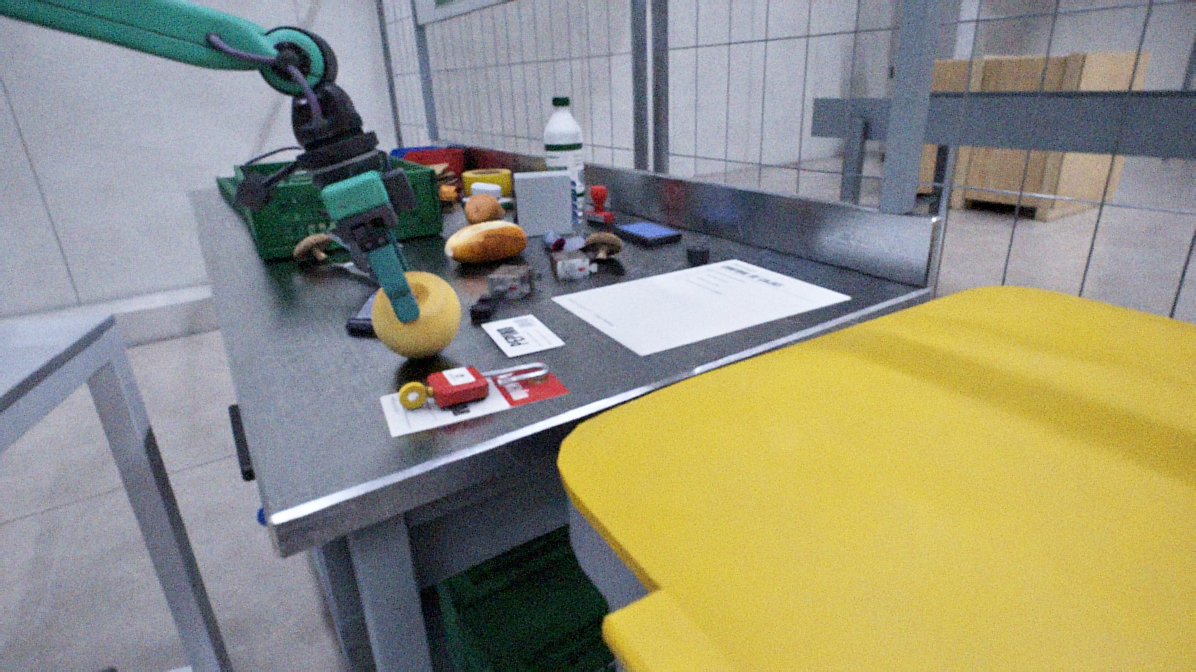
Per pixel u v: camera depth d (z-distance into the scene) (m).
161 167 2.894
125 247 2.902
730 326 0.678
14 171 2.624
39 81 2.591
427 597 1.148
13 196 2.644
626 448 0.359
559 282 0.854
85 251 2.826
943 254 3.927
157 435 2.175
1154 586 0.227
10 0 0.443
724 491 0.304
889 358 0.413
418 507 0.499
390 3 3.233
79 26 0.457
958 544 0.252
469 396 0.529
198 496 1.836
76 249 2.806
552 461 0.562
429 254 1.022
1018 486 0.283
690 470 0.323
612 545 0.331
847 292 0.773
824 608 0.244
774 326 0.677
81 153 2.726
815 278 0.830
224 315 0.776
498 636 0.887
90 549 1.636
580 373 0.586
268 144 3.105
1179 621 0.212
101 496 1.853
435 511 0.509
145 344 2.974
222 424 2.231
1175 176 6.221
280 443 0.488
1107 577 0.231
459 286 0.853
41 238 2.730
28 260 2.726
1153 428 0.324
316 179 0.534
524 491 0.612
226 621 1.396
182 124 2.894
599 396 0.542
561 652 0.848
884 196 0.770
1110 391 0.361
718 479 0.310
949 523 0.262
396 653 0.520
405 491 0.449
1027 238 4.214
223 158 3.018
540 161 1.526
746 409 0.359
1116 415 0.337
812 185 6.490
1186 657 0.199
